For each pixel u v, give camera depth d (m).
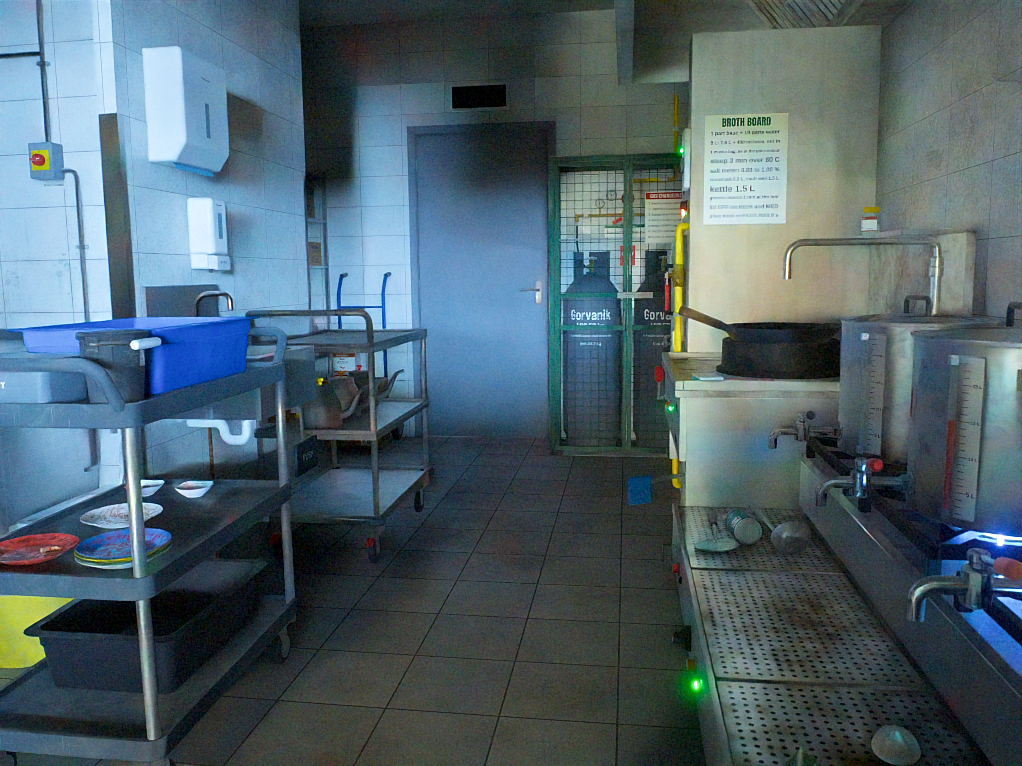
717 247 3.030
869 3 2.620
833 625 1.492
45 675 1.910
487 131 5.301
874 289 2.887
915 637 1.328
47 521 1.963
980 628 1.108
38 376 1.551
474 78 5.268
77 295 3.050
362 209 5.491
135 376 1.595
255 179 3.180
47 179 2.980
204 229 2.667
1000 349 1.279
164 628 2.159
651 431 4.924
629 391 4.900
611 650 2.396
